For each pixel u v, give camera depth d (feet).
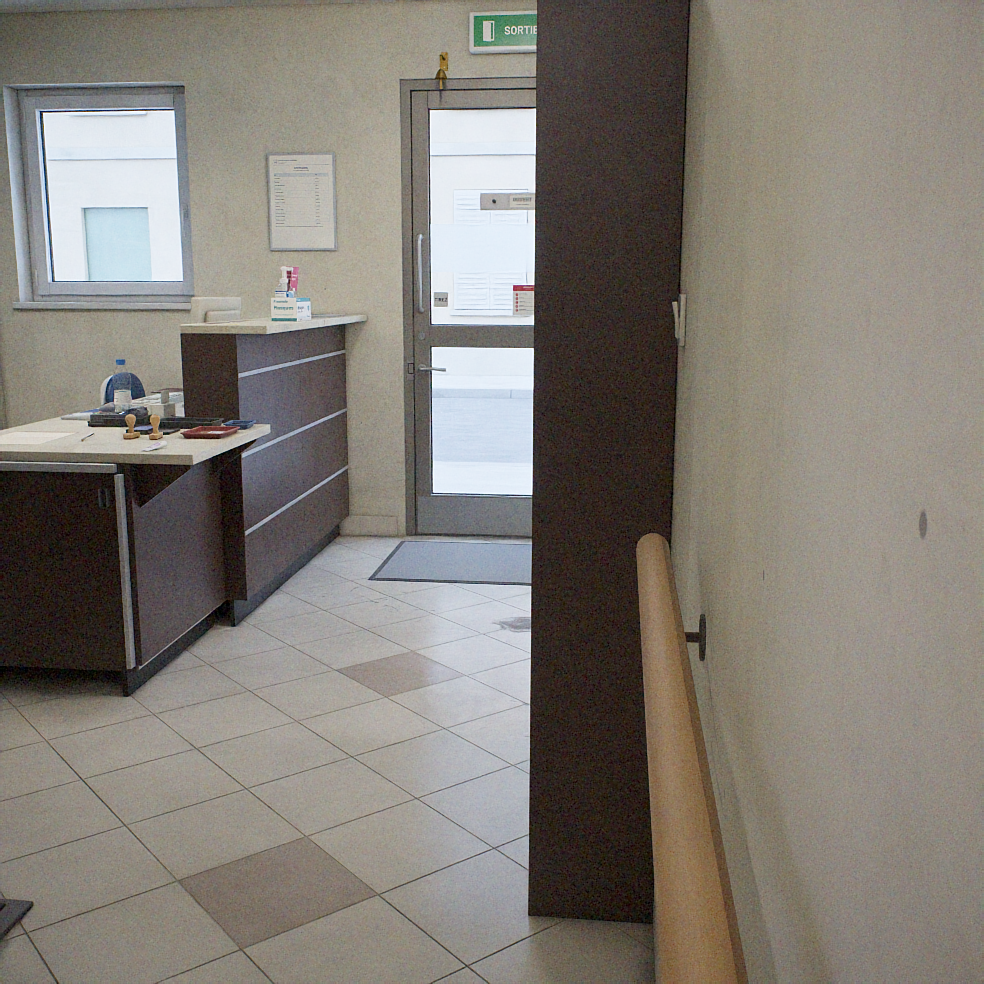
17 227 17.467
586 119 6.018
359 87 16.329
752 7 2.895
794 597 1.988
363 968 6.440
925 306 1.179
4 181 17.243
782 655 2.111
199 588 12.020
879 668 1.343
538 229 6.161
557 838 6.857
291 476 14.434
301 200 16.711
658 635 3.040
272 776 8.960
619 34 5.914
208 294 17.203
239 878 7.416
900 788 1.232
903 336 1.268
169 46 16.543
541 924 6.888
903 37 1.302
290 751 9.443
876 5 1.448
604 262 6.153
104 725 9.993
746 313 2.859
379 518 17.540
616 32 5.914
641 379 6.252
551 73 5.993
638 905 6.879
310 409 15.246
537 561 6.530
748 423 2.755
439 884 7.347
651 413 6.283
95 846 7.835
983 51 1.008
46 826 8.123
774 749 2.184
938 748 1.093
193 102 16.660
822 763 1.688
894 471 1.294
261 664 11.614
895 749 1.258
